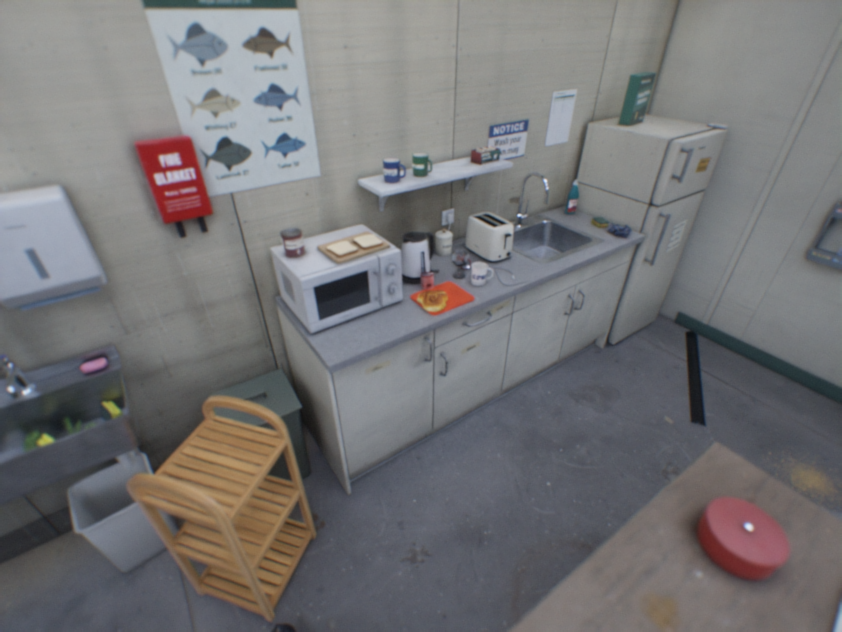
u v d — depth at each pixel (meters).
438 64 1.990
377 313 1.949
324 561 1.945
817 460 2.371
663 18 2.708
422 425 2.294
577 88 2.572
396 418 2.132
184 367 1.986
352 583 1.869
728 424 2.582
